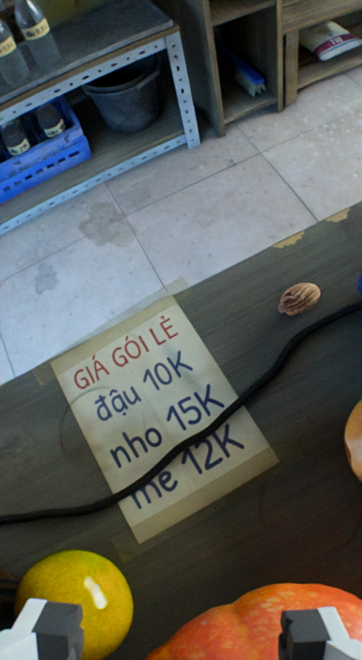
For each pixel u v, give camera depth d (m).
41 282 1.318
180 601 0.277
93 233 1.358
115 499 0.304
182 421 0.324
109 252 1.322
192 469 0.309
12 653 0.098
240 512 0.294
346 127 1.383
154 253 1.297
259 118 1.448
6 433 0.340
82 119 1.456
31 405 0.346
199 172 1.390
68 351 0.359
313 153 1.358
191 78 1.387
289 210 1.288
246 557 0.282
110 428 0.329
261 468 0.303
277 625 0.193
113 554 0.295
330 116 1.411
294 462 0.301
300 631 0.108
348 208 0.372
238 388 0.327
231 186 1.351
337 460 0.297
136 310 1.234
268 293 0.353
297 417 0.313
